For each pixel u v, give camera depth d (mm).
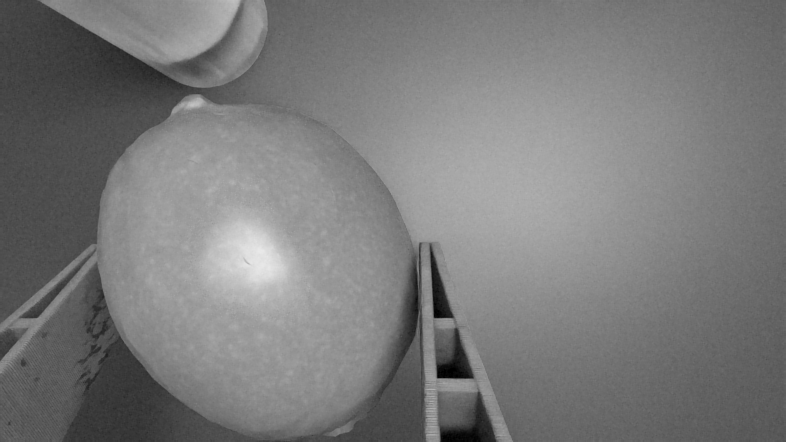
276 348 80
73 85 143
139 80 142
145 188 81
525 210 137
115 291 84
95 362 98
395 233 97
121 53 143
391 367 96
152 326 80
